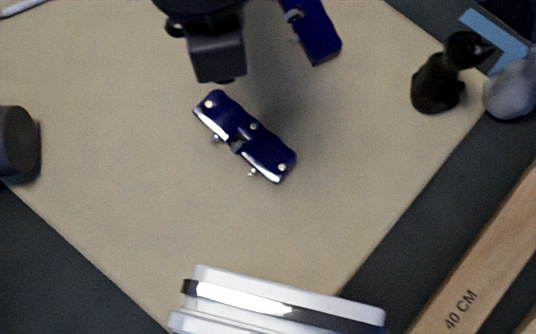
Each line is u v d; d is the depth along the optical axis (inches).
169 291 20.13
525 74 18.32
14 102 21.62
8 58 21.94
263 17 21.86
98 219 20.69
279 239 20.32
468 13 21.64
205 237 20.39
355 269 20.06
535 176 19.75
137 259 20.38
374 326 14.69
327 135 20.93
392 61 21.36
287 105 21.19
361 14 21.74
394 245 20.20
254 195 20.62
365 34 21.58
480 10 21.65
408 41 21.48
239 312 16.02
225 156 20.93
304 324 15.91
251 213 20.49
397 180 20.43
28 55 21.93
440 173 20.60
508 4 48.13
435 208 20.38
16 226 20.82
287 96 21.26
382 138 20.81
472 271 19.25
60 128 21.36
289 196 20.58
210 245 20.34
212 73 12.50
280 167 20.27
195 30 11.79
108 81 21.61
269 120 21.12
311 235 20.31
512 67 19.01
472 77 21.14
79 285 20.35
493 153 20.66
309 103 21.16
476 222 20.24
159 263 20.32
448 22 21.62
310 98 21.19
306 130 20.99
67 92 21.60
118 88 21.56
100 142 21.20
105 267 20.39
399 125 20.90
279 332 15.78
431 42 21.45
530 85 18.58
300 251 20.22
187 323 15.09
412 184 20.39
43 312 20.23
